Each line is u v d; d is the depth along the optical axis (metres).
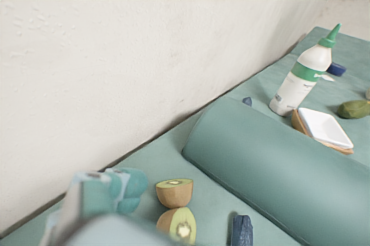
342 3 1.337
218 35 0.399
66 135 0.238
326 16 1.424
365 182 0.225
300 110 0.436
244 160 0.258
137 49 0.250
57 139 0.231
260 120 0.286
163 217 0.198
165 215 0.198
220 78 0.554
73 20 0.172
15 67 0.158
